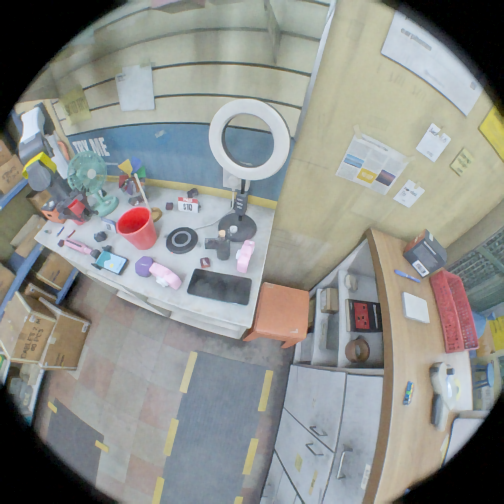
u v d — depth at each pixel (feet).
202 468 1.787
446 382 0.709
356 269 2.481
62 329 2.130
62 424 1.355
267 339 3.685
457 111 0.511
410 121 0.800
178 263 1.418
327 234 2.180
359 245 2.090
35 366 1.604
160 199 1.849
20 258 1.823
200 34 0.577
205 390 2.852
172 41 0.602
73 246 1.217
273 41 0.483
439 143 0.799
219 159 1.163
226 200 1.957
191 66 0.795
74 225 1.460
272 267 3.219
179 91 0.975
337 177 1.482
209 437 2.257
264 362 3.376
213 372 3.102
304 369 2.485
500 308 2.347
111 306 3.445
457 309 1.226
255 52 0.692
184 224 1.672
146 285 1.258
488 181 0.721
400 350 0.995
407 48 0.370
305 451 1.330
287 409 2.418
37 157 0.530
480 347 2.400
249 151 1.425
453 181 0.975
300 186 1.686
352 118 0.985
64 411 1.581
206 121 1.210
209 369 3.126
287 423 2.158
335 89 0.840
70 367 2.148
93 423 1.740
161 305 2.359
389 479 0.369
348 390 1.303
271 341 3.668
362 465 0.603
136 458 1.587
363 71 0.655
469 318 1.016
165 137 1.380
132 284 1.237
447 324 1.061
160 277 1.188
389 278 1.397
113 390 2.370
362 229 1.939
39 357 1.460
